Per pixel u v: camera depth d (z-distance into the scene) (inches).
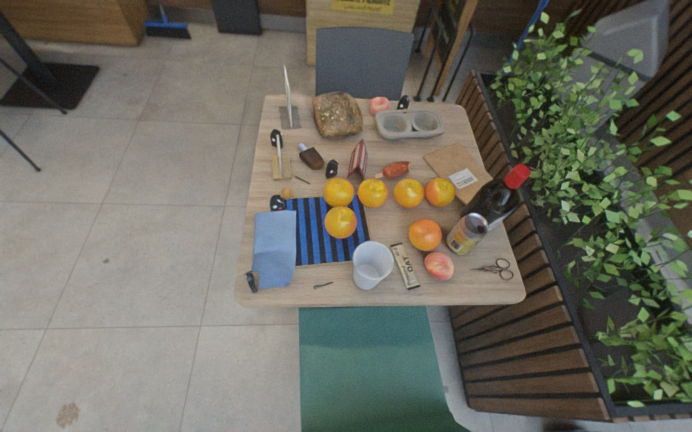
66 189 62.92
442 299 28.95
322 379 34.45
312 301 27.65
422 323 38.54
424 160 37.77
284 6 94.30
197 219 62.39
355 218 29.78
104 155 68.11
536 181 38.96
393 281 29.38
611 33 60.85
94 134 70.80
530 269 35.38
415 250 31.31
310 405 32.98
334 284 28.66
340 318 38.15
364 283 26.77
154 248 58.40
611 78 65.18
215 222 62.44
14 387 45.48
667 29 63.46
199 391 47.50
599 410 26.52
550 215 39.29
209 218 62.77
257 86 84.78
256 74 87.34
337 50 49.26
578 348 29.31
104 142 69.92
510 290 30.10
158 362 48.93
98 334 50.11
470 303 29.46
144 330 51.07
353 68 52.01
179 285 55.36
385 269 27.32
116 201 62.65
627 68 62.41
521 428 49.23
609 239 29.55
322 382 34.30
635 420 26.15
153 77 82.50
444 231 32.82
